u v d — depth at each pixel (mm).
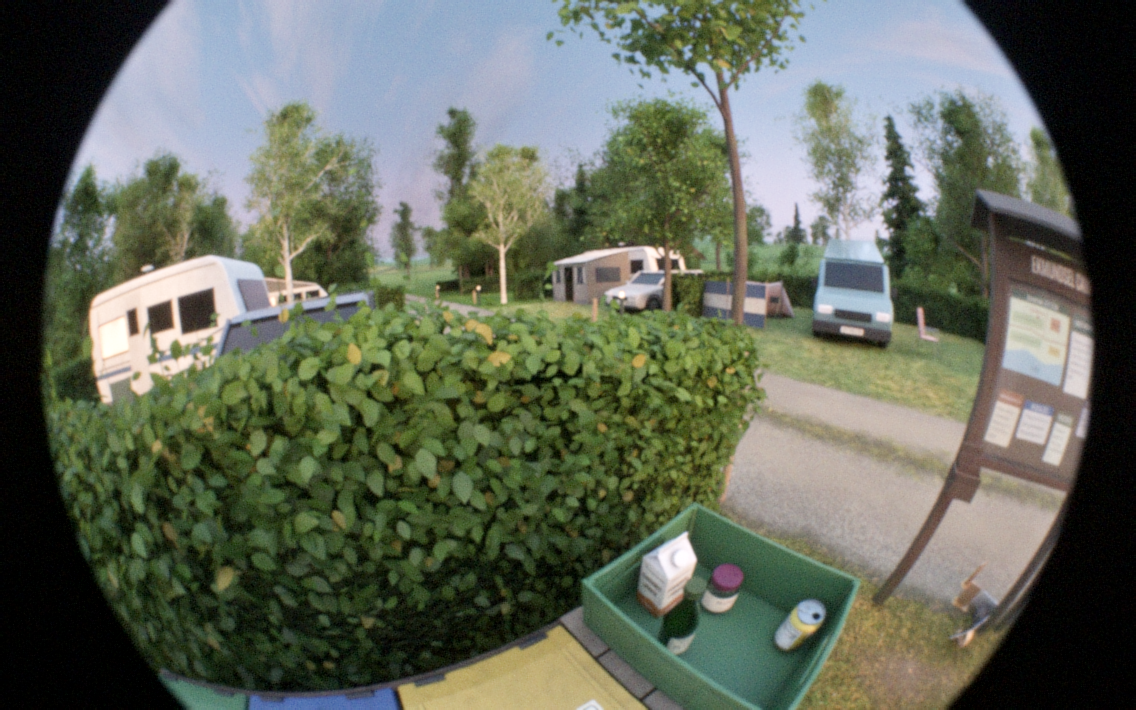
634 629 333
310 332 548
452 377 449
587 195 26840
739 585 451
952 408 2037
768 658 306
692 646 383
